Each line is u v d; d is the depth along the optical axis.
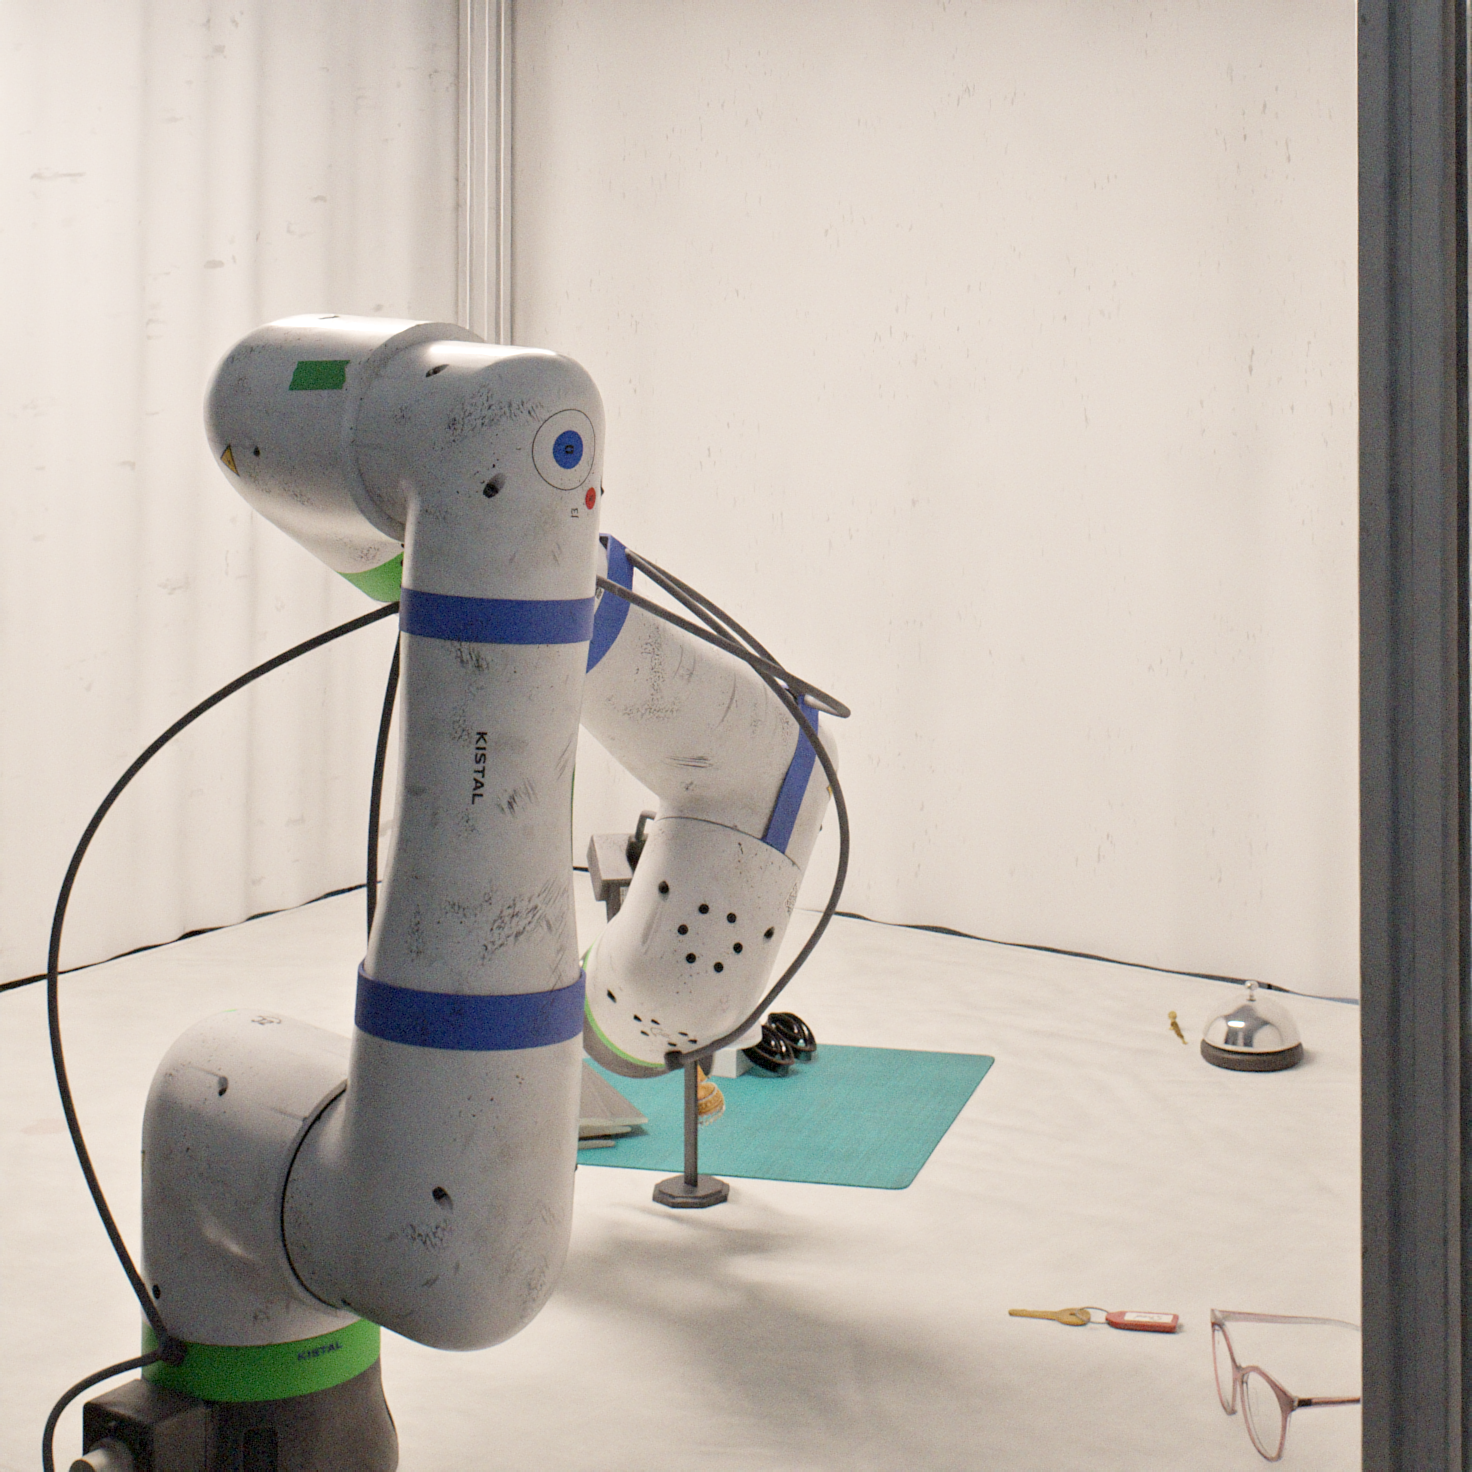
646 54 3.217
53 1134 2.383
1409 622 1.315
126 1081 2.515
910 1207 2.222
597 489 1.685
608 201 3.243
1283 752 2.797
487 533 1.643
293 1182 1.668
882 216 3.043
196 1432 1.710
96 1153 2.339
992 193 2.975
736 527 3.138
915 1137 2.370
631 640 1.935
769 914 1.982
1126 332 2.893
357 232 3.186
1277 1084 2.507
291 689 3.080
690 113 3.173
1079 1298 2.049
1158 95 2.877
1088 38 2.923
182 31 2.985
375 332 1.744
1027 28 2.954
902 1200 2.236
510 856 1.637
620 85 3.237
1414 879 1.302
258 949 2.918
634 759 1.978
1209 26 2.847
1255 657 2.818
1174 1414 1.865
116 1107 2.448
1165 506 2.860
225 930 2.987
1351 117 2.767
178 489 2.970
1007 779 2.946
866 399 3.053
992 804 2.955
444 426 1.658
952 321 3.004
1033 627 2.939
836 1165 2.306
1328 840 2.762
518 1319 1.623
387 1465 1.770
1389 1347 1.304
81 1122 2.411
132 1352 1.959
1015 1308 2.032
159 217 2.961
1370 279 1.319
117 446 2.900
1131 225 2.893
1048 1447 1.818
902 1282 2.078
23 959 2.821
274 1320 1.727
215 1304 1.725
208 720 3.003
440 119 3.284
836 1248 2.141
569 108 3.262
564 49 3.267
